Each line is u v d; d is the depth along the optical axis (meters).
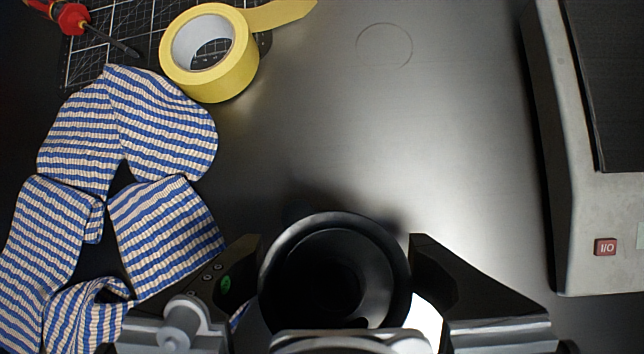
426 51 0.330
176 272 0.300
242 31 0.305
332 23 0.345
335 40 0.340
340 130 0.320
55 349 0.289
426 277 0.186
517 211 0.291
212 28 0.333
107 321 0.272
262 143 0.324
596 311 0.266
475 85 0.318
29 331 0.296
